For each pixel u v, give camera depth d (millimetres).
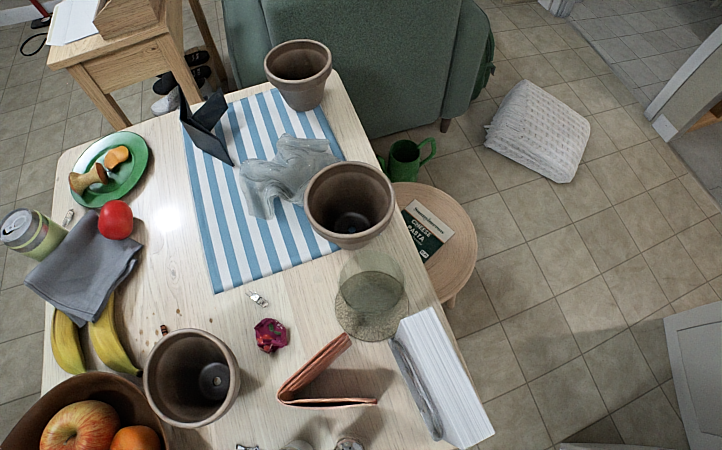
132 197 604
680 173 1489
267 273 537
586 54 1870
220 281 532
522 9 2061
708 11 2129
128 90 1782
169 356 412
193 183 612
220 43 1924
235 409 449
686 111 1432
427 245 857
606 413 1045
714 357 943
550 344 1169
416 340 370
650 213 1394
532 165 1478
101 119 1692
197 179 616
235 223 576
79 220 531
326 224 539
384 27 967
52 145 1625
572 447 937
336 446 361
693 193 1437
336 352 439
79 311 463
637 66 1840
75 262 510
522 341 1179
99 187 610
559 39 1926
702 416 955
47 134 1662
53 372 462
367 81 1127
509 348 1171
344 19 906
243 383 465
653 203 1416
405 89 1196
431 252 849
